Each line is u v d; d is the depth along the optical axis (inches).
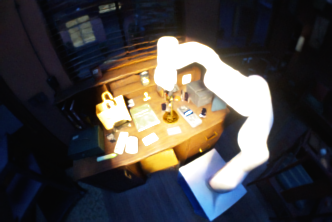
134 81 36.96
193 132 29.18
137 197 43.71
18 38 12.32
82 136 26.88
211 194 23.78
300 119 58.49
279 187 24.50
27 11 9.91
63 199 34.69
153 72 37.52
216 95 29.09
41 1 11.54
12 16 7.98
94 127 28.69
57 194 35.86
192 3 25.30
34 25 13.21
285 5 30.56
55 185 28.33
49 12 14.75
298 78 63.89
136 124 31.59
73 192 36.44
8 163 13.61
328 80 34.93
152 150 26.79
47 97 26.51
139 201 42.42
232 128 63.91
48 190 36.38
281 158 31.41
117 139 29.64
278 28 41.51
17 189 19.66
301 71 58.53
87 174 22.93
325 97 40.51
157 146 27.43
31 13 10.89
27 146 31.39
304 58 51.01
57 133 36.28
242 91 9.07
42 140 34.36
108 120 30.00
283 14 32.98
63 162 48.48
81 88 26.67
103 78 28.60
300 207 15.45
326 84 37.70
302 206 15.22
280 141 51.17
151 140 28.69
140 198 43.42
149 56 35.28
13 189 19.04
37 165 27.96
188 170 29.12
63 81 26.56
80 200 41.17
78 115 30.58
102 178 27.36
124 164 24.77
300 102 54.44
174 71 19.41
